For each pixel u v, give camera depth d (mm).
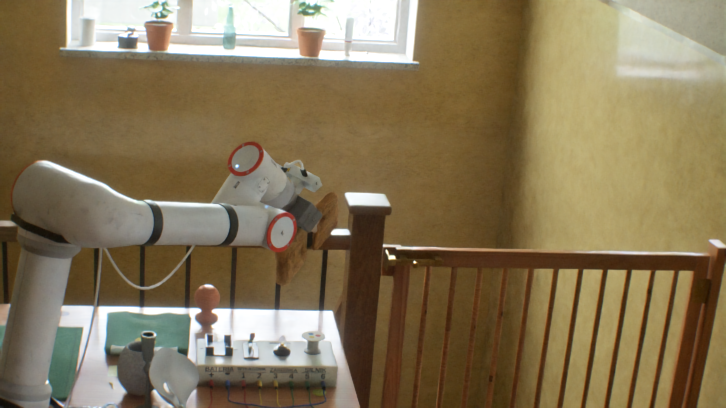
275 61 5179
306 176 2480
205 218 2128
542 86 4975
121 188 5309
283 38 5371
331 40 5407
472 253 2988
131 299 5487
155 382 2356
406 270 2980
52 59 5081
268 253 5501
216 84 5213
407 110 5365
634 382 3179
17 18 5003
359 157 5408
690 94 3508
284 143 5341
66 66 5099
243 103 5257
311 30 5266
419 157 5445
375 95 5323
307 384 2542
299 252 2533
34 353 2074
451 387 5856
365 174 5438
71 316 2814
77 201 1974
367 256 2922
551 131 4840
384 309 5670
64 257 2062
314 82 5268
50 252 2038
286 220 2279
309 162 5385
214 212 2153
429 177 5483
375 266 2934
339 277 5586
